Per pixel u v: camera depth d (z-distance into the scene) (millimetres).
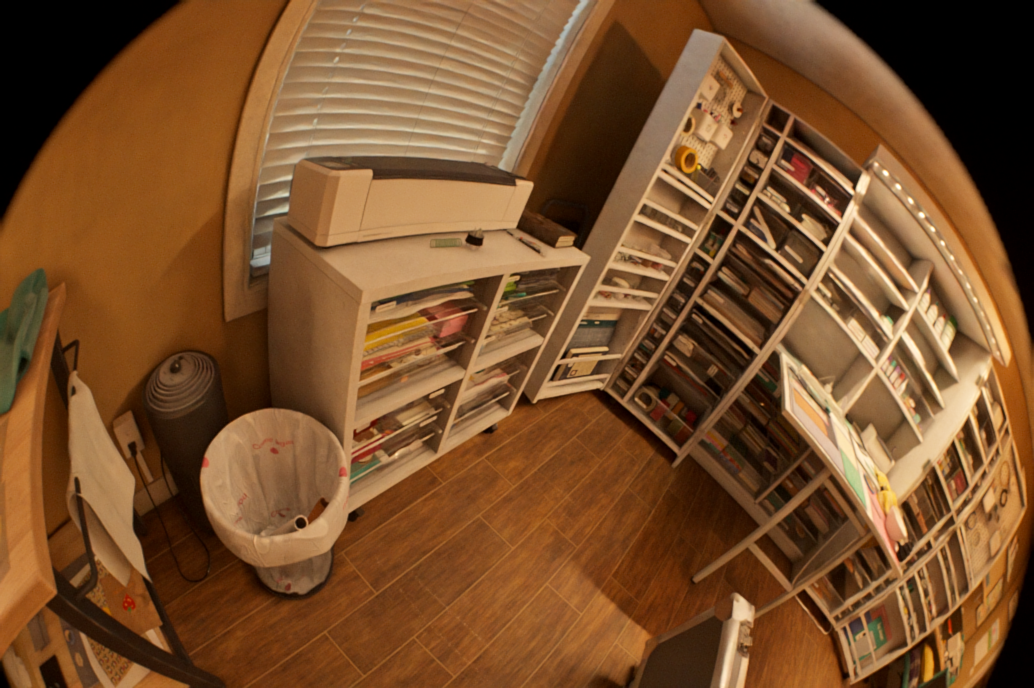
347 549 1032
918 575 869
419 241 711
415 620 969
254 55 259
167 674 369
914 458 923
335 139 636
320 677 771
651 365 1650
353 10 305
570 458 1574
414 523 1163
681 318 1462
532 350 1268
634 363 1884
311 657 796
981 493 439
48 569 109
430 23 453
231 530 547
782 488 1812
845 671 1232
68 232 192
